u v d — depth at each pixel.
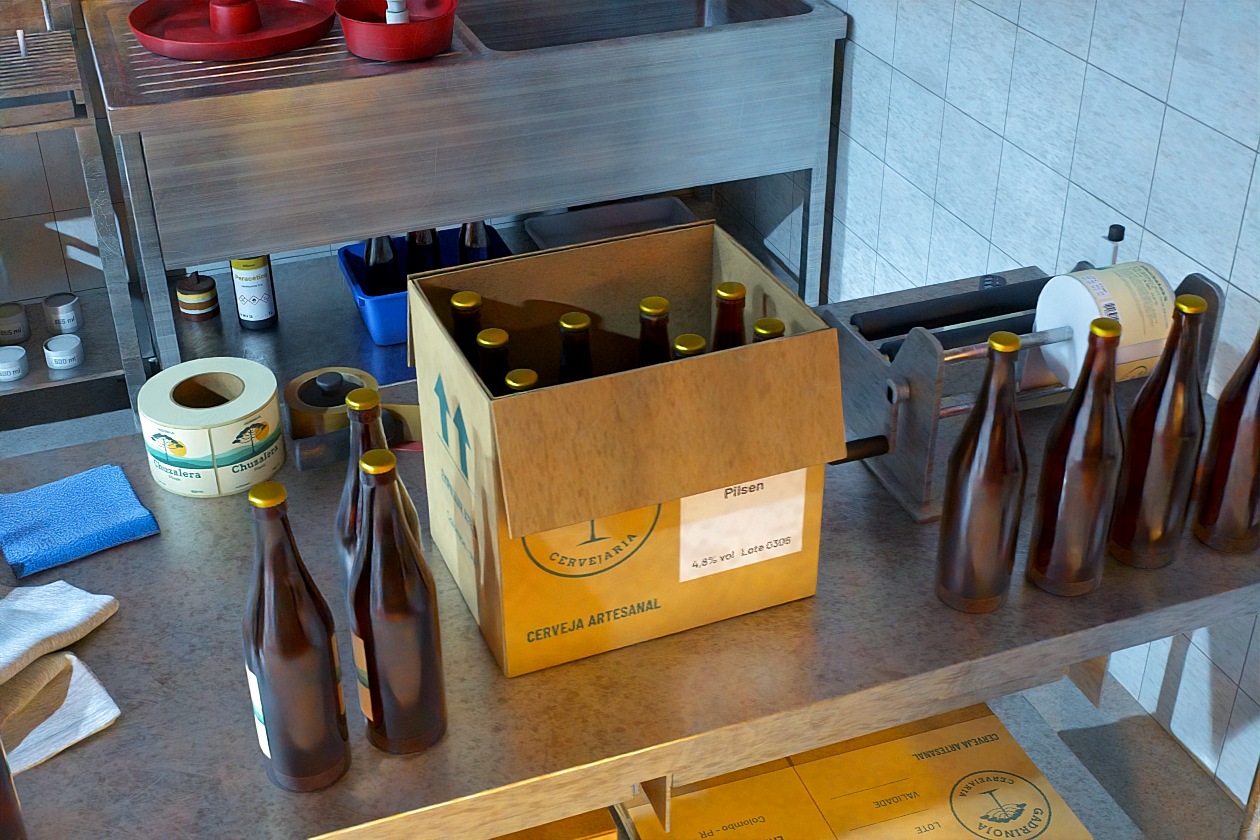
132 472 1.756
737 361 1.365
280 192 2.921
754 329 1.421
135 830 1.299
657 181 3.190
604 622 1.464
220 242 2.929
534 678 1.455
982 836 2.106
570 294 1.564
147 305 3.532
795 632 1.507
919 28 2.934
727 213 3.999
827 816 2.139
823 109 3.262
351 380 1.838
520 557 1.388
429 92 2.920
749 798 2.169
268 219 2.939
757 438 1.390
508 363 1.576
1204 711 2.507
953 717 2.304
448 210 3.060
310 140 2.892
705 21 3.677
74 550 1.609
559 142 3.070
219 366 1.772
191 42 2.929
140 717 1.415
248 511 1.689
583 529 1.400
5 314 3.323
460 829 1.344
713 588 1.497
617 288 1.582
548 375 1.601
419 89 2.910
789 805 2.157
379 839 1.316
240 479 1.712
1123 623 1.519
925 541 1.630
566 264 1.545
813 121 3.249
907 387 1.646
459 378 1.376
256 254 2.966
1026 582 1.570
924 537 1.636
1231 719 2.445
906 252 3.147
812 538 1.515
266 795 1.331
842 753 2.242
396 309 3.309
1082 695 2.694
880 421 1.727
